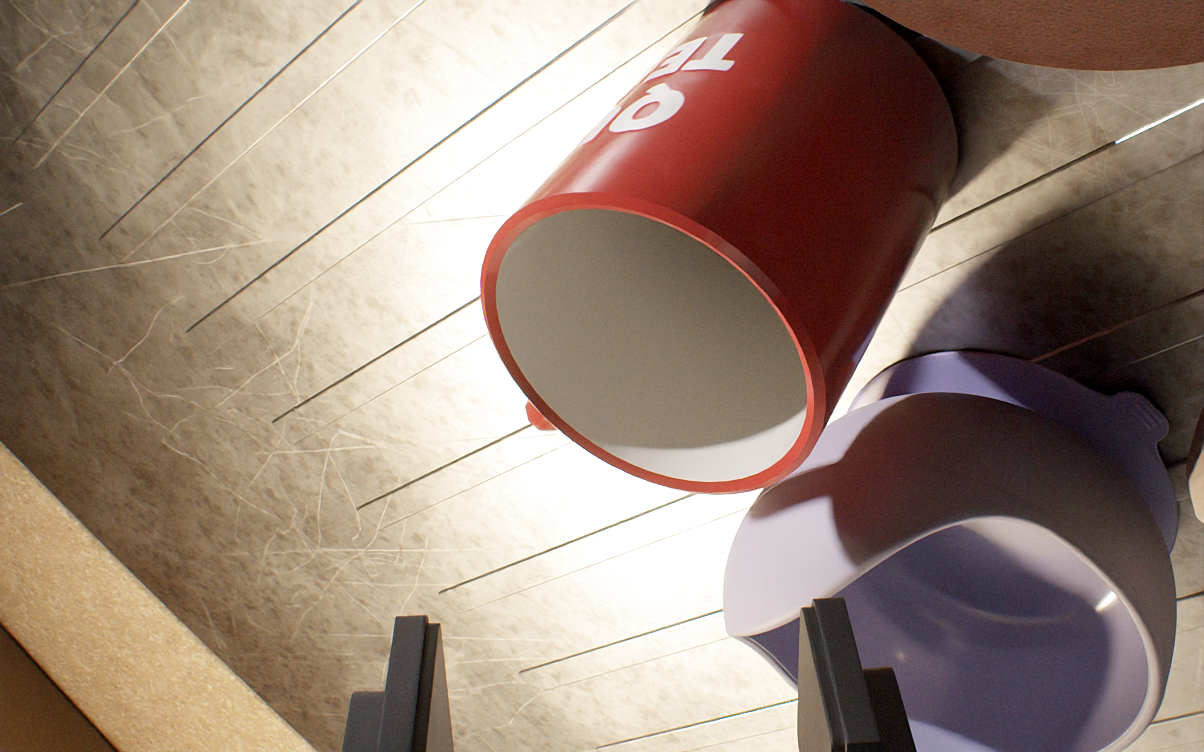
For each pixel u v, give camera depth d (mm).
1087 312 419
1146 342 416
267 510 633
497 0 431
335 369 558
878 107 367
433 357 531
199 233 542
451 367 532
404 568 619
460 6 437
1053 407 438
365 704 256
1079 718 453
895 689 264
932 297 436
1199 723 497
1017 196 404
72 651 798
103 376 623
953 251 422
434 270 506
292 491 617
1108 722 440
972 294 430
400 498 588
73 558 731
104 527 699
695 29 389
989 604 479
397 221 499
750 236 323
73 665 808
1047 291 420
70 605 764
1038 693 468
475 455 554
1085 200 397
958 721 471
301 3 459
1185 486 440
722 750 610
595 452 373
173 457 638
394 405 557
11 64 528
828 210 341
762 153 339
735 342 403
